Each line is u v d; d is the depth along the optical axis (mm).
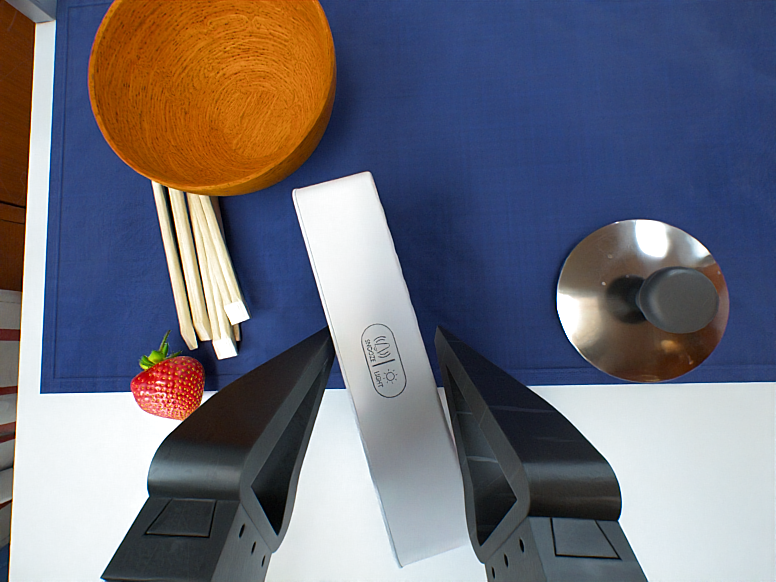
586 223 172
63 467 185
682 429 163
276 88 180
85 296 190
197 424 67
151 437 183
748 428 161
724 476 160
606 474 61
